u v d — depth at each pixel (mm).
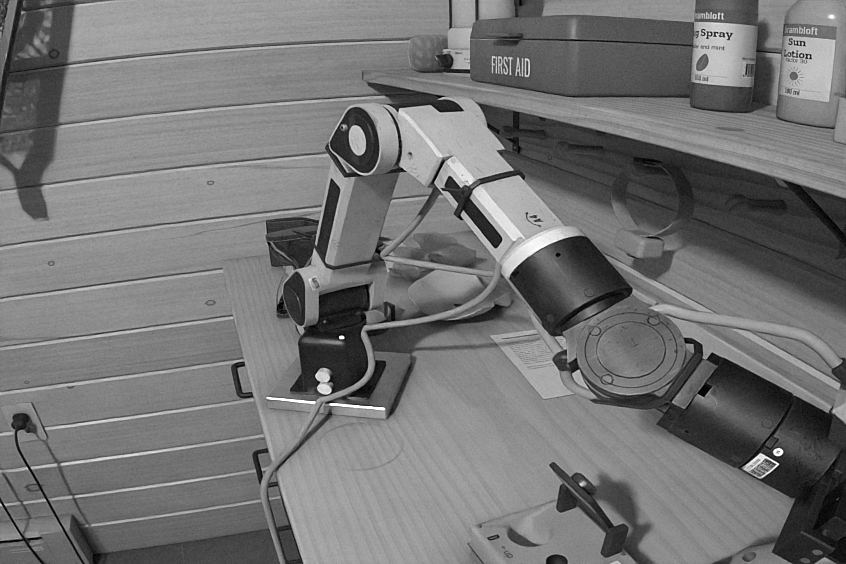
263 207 1201
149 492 1404
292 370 775
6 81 861
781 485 305
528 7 994
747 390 316
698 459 610
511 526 489
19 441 1234
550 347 414
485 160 429
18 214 1052
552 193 1059
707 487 567
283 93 1117
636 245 735
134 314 1209
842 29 388
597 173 924
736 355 691
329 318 687
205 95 1074
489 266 1148
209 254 1207
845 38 391
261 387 769
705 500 549
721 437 315
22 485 1288
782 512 521
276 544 632
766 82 593
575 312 364
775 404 310
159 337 1247
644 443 642
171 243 1173
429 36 958
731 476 579
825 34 396
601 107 501
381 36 1124
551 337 421
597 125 502
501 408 718
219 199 1167
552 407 716
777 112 464
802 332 285
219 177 1149
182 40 1018
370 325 715
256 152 1150
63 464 1301
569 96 585
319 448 651
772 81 585
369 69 1146
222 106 1097
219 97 1084
